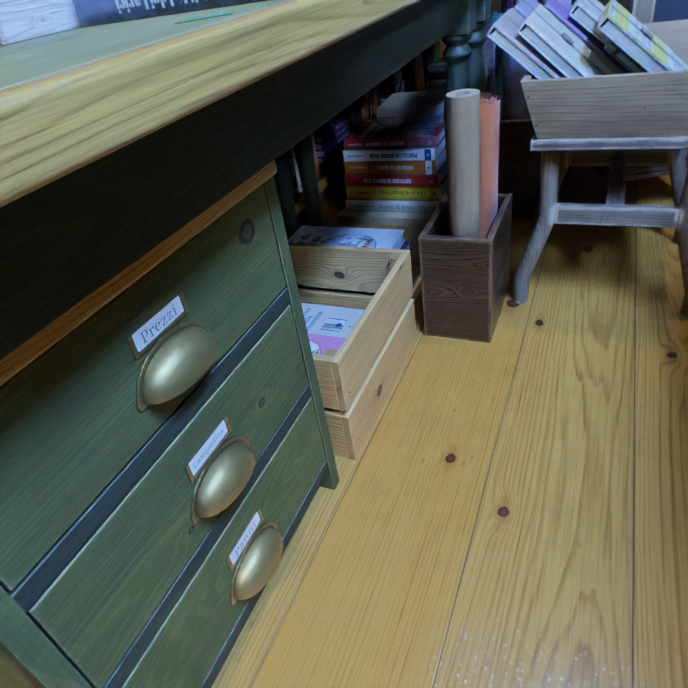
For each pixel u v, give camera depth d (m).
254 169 0.465
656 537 0.703
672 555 0.681
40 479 0.363
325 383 0.803
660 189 1.517
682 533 0.702
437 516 0.775
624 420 0.867
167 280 0.450
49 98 0.219
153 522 0.470
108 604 0.433
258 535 0.635
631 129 0.879
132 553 0.451
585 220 1.022
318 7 0.405
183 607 0.524
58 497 0.378
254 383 0.592
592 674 0.589
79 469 0.391
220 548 0.570
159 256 0.431
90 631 0.419
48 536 0.374
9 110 0.206
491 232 0.975
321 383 0.806
